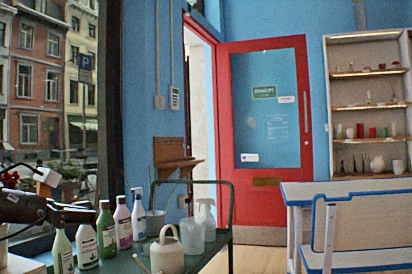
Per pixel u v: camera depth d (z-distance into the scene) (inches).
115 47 72.57
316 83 121.18
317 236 54.27
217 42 125.86
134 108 73.35
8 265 28.90
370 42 112.93
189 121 136.71
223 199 127.05
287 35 117.00
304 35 114.82
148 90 73.43
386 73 105.52
